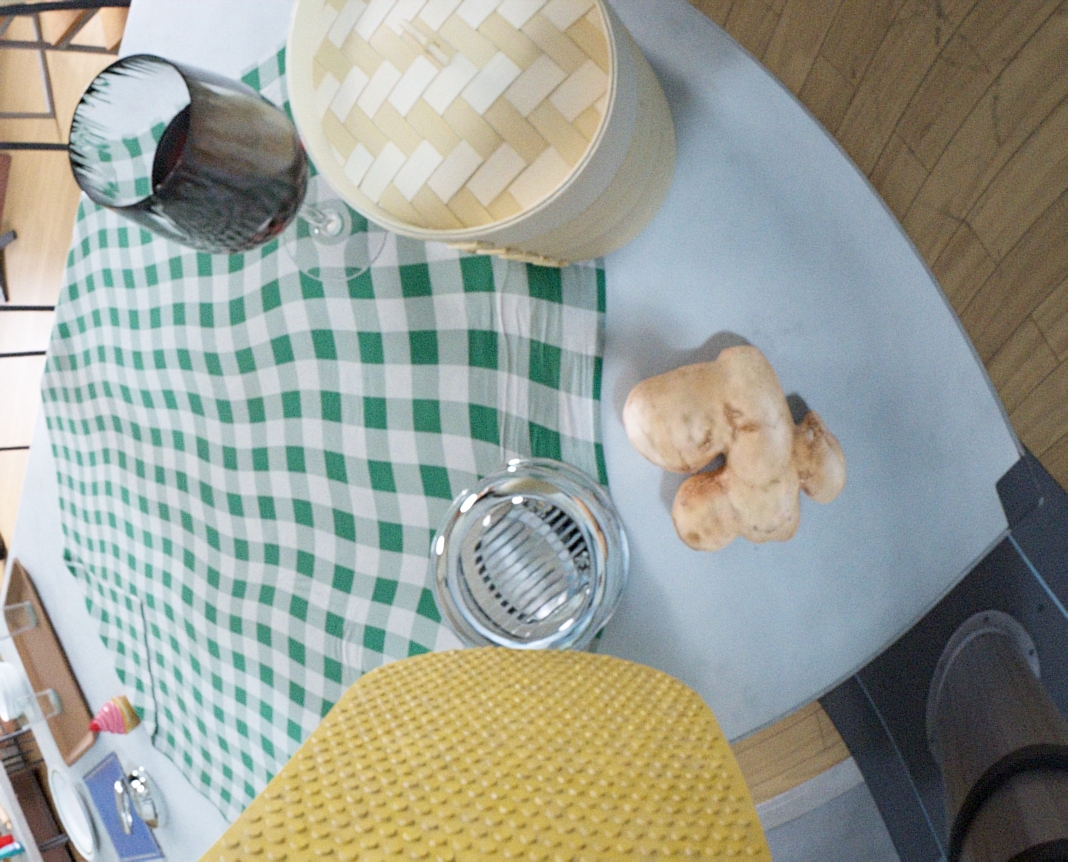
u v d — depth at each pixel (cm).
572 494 24.3
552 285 24.3
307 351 43.0
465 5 13.4
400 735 11.4
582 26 10.4
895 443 7.3
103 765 115.8
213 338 52.8
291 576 52.1
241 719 65.7
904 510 7.2
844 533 11.4
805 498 13.6
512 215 16.5
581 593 25.8
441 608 29.8
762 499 14.4
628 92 10.4
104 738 112.2
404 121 18.2
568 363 24.9
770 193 10.7
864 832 24.0
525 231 16.4
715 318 16.4
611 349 22.4
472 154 16.5
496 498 26.9
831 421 11.3
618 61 9.5
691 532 18.3
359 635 45.8
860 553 10.4
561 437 26.5
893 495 7.9
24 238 259.2
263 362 47.8
